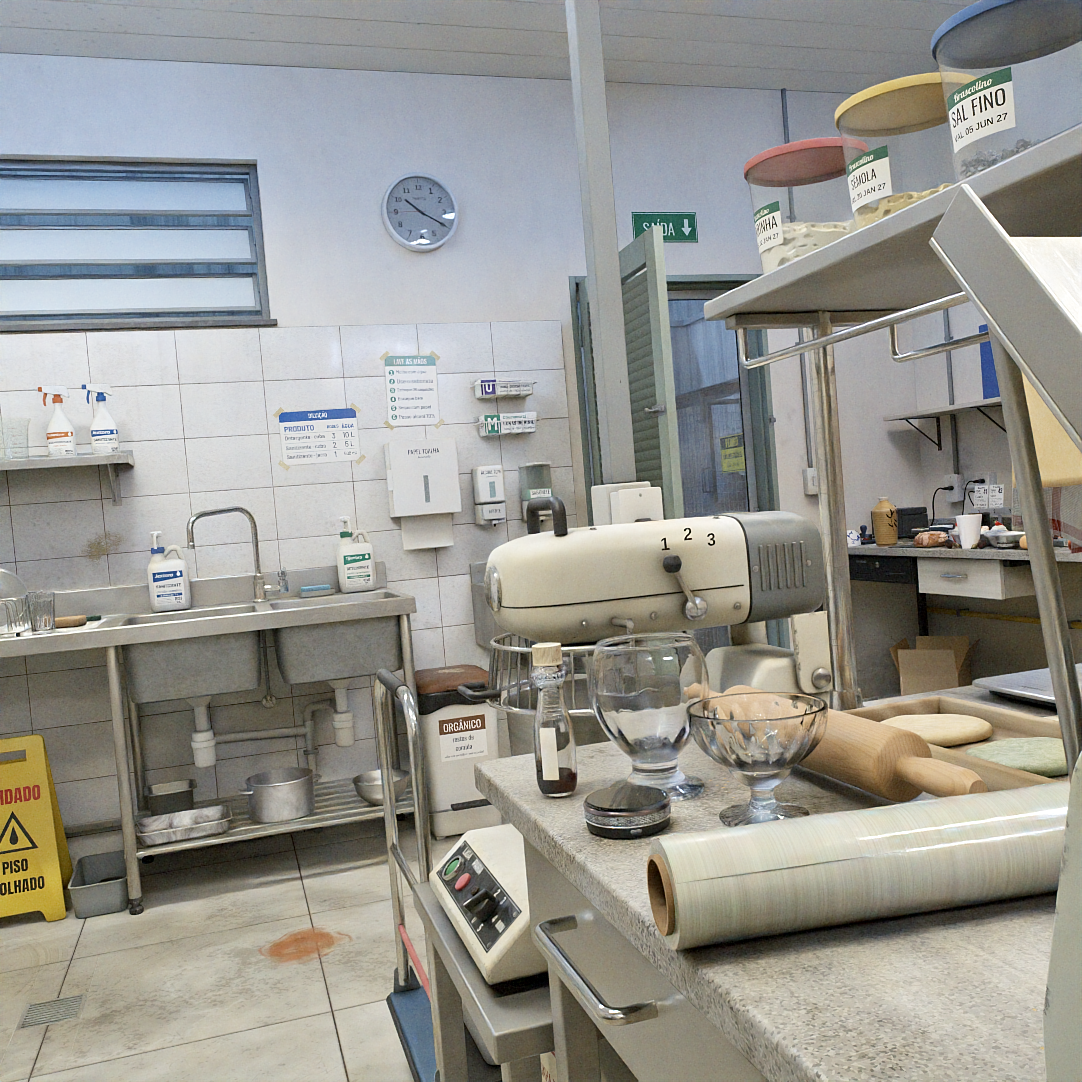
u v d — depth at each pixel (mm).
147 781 3774
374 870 3443
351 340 3977
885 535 4018
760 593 1371
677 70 4231
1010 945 567
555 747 916
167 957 2867
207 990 2639
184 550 3804
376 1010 2457
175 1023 2474
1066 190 715
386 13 3556
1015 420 356
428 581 4076
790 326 1129
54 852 3258
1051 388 327
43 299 3722
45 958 2930
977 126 768
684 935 572
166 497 3784
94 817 3722
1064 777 831
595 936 835
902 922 608
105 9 3378
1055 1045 332
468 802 3649
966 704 1041
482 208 4134
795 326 1132
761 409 4559
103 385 3600
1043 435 701
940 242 369
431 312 4077
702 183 4421
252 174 3922
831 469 1135
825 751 852
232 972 2735
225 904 3240
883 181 903
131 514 3748
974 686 1199
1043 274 372
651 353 3602
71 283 3774
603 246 1713
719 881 575
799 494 4577
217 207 3884
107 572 3726
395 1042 2299
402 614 3452
